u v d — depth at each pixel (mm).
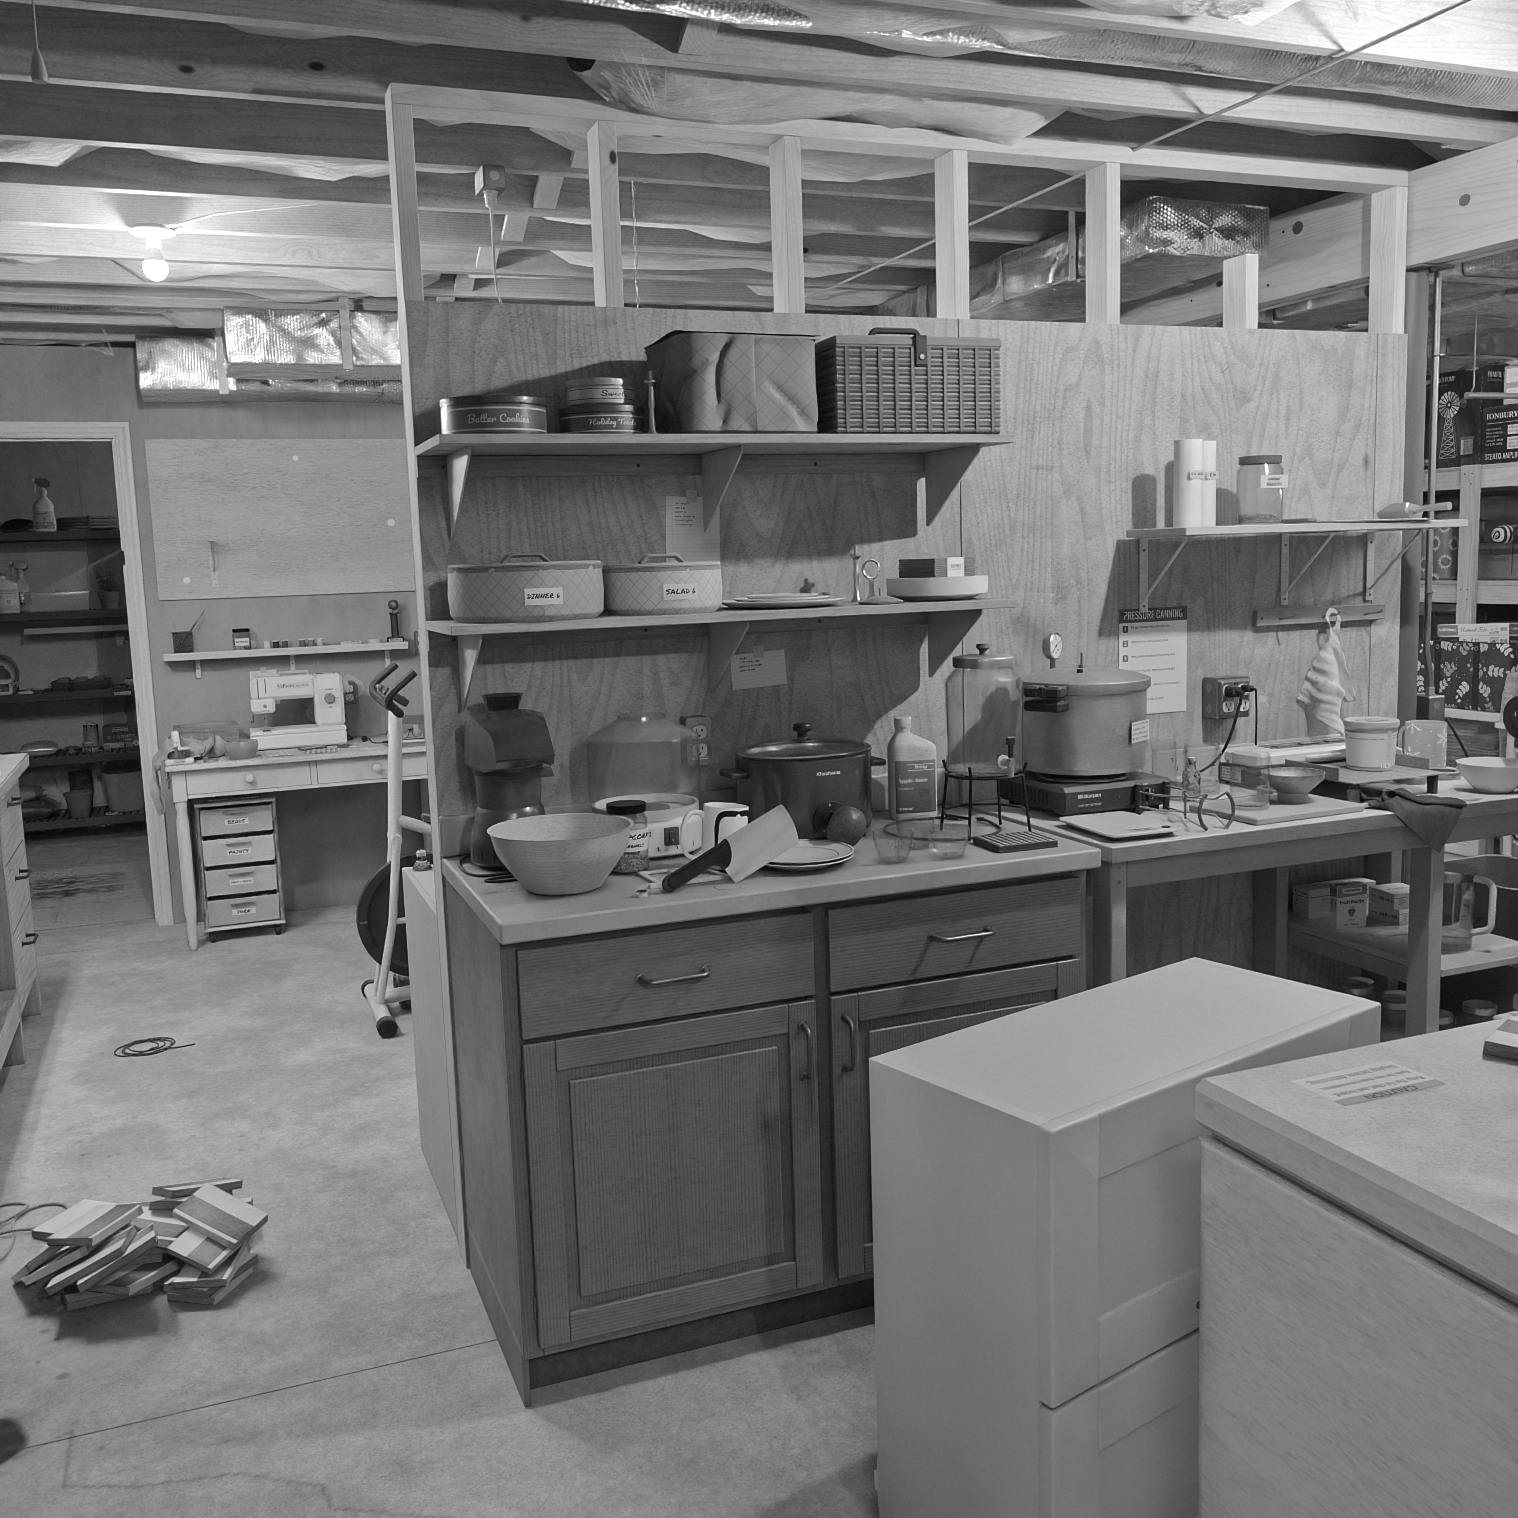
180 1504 2305
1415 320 3709
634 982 2483
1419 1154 1455
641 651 3022
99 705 8457
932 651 3230
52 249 4089
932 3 2419
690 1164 2563
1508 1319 1284
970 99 2984
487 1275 2815
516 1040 2435
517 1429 2476
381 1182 3487
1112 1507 1944
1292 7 2664
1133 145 3501
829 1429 2447
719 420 2740
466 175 3708
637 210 3883
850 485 3156
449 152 3300
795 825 2896
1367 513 3703
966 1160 1922
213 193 3494
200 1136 3808
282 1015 4819
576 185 3815
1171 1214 1965
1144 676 3140
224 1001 4997
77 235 4108
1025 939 2772
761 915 2579
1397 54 2765
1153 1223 1942
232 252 4263
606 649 2993
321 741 5986
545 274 4610
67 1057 4468
